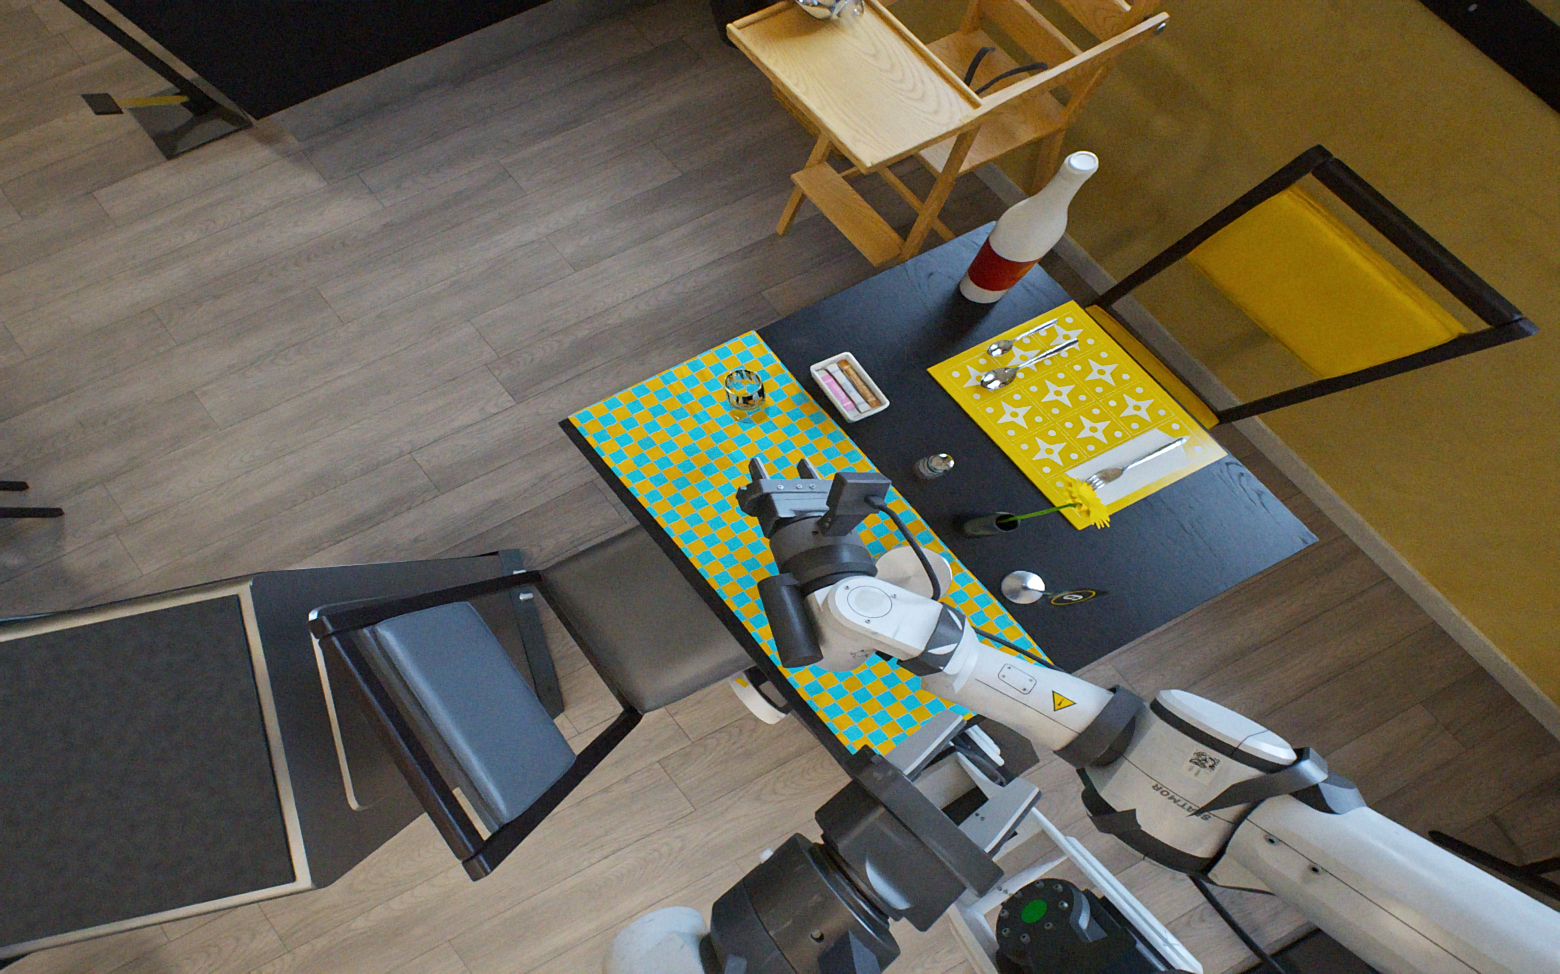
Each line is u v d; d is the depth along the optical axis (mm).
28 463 1554
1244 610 1484
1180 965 463
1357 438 1313
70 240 1663
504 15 1619
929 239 1659
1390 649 1468
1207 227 904
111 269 1647
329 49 1499
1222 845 345
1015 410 797
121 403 1581
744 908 297
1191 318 1450
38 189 1690
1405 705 1445
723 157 1703
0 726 707
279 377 1593
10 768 699
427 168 1699
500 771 697
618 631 1032
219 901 678
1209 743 341
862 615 405
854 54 908
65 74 1754
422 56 1649
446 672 732
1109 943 438
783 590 458
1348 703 1446
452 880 1383
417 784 619
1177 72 1087
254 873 680
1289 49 932
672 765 1425
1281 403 1003
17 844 685
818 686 741
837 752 728
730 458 790
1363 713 1442
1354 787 335
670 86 1744
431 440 1563
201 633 725
